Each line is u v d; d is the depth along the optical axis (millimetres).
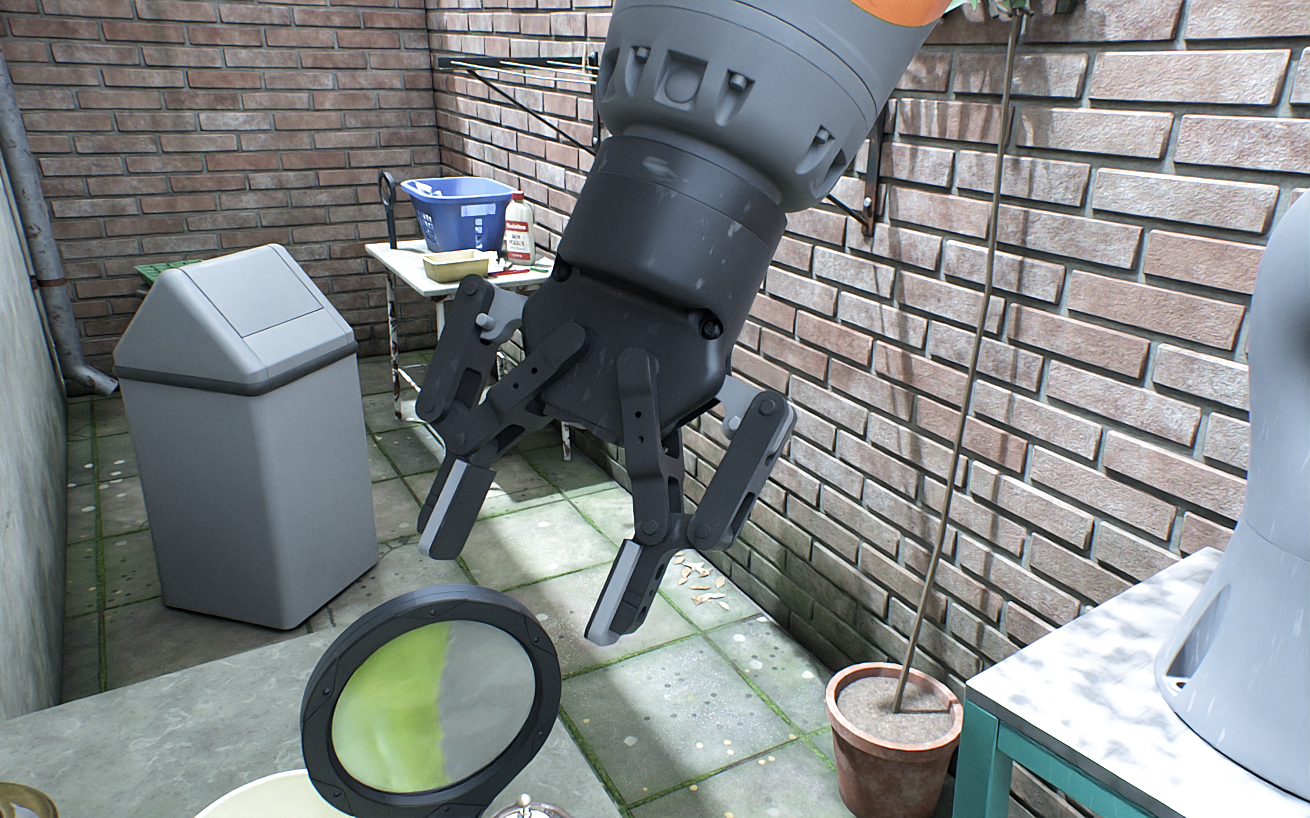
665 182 329
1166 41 1299
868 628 2042
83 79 3525
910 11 335
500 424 361
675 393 343
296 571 2318
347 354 2375
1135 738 785
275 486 2215
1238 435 1292
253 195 3867
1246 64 1216
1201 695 791
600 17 2644
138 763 709
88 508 2964
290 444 2239
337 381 2362
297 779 603
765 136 325
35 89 3483
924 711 1797
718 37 318
